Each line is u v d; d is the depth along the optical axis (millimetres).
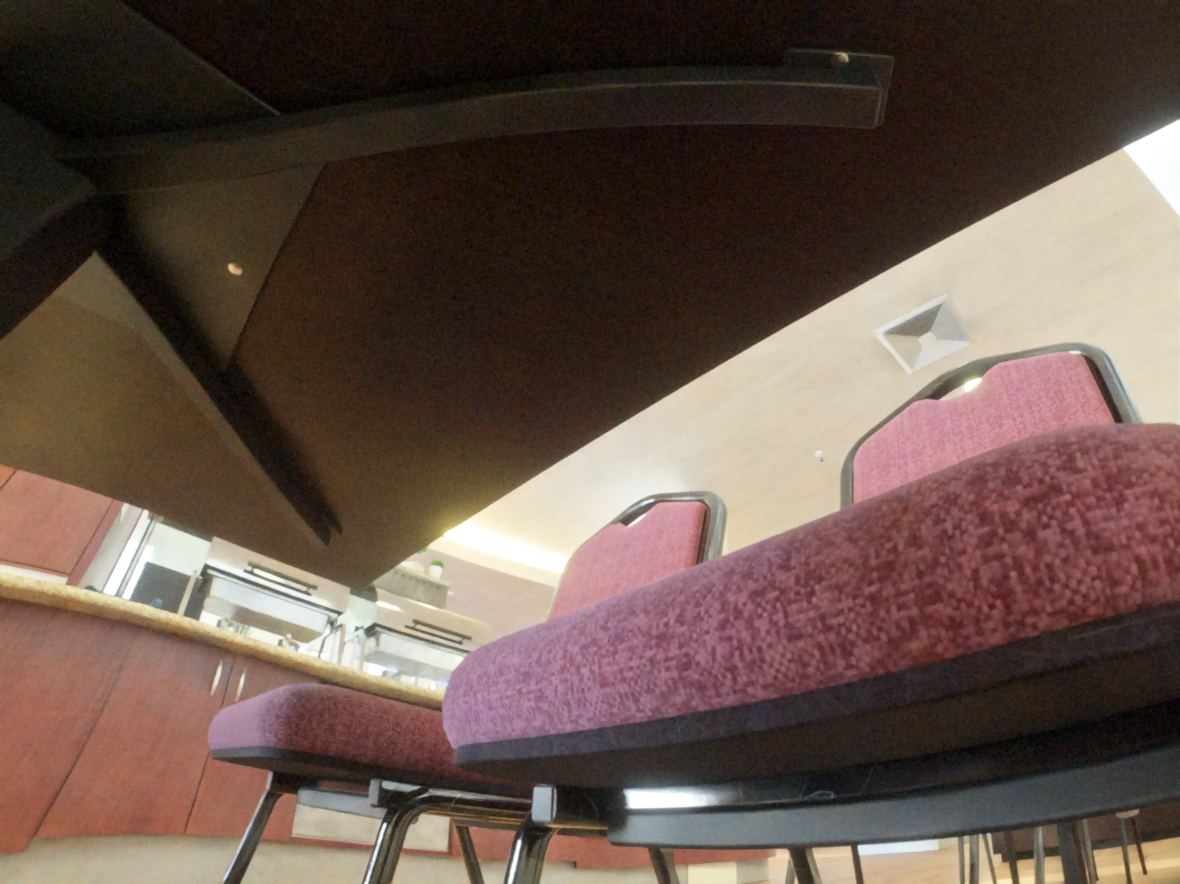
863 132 330
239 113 277
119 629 1609
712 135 332
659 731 184
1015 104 308
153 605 1603
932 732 179
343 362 476
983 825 209
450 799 431
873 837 236
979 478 141
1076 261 2821
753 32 279
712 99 284
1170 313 3092
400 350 470
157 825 1498
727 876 3470
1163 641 110
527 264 407
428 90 282
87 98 261
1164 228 2594
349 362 476
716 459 4317
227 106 273
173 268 361
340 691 432
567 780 309
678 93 280
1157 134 1184
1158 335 3253
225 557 1912
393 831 383
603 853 2854
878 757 233
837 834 246
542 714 217
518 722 227
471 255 396
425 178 340
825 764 244
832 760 231
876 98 283
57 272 289
